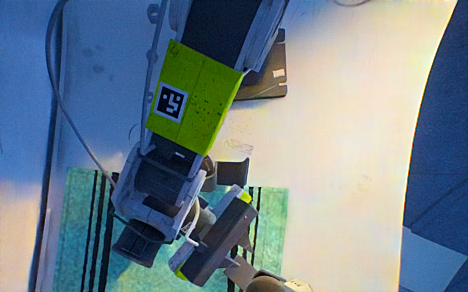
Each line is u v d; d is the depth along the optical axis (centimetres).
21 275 54.5
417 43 58.5
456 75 135.0
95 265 56.9
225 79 24.0
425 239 131.8
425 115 134.6
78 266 56.9
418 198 133.3
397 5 58.7
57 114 58.4
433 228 132.9
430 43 58.4
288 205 57.6
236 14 22.2
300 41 58.7
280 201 57.2
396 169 57.7
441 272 131.4
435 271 131.4
